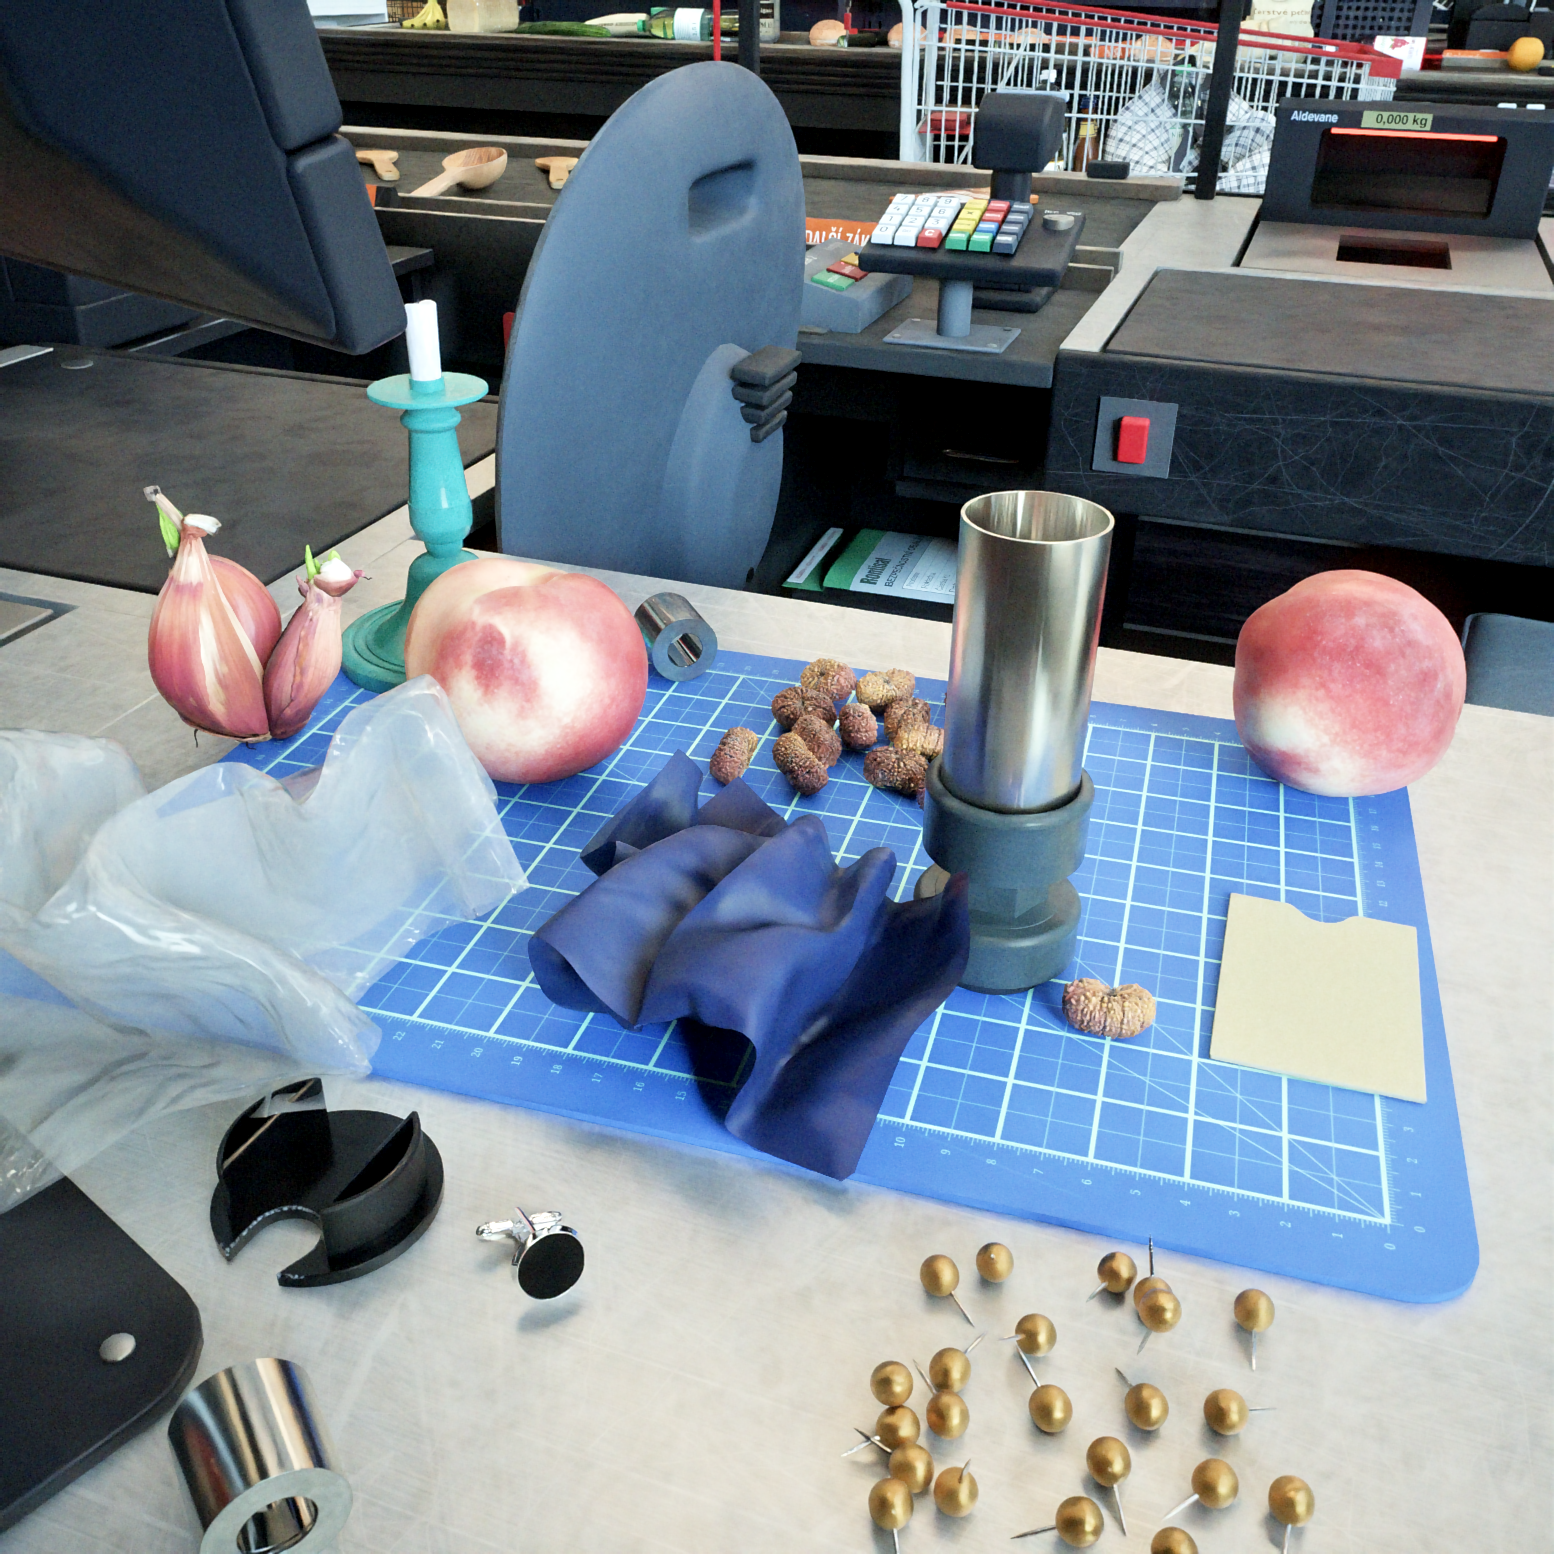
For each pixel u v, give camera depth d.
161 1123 0.415
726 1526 0.313
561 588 0.540
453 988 0.464
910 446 1.568
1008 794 0.425
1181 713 0.631
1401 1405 0.340
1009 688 0.409
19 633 0.700
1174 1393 0.343
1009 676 0.407
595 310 0.794
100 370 1.087
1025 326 1.284
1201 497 1.182
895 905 0.471
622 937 0.422
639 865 0.435
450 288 1.645
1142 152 3.089
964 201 1.742
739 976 0.394
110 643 0.685
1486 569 1.946
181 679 0.567
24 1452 0.319
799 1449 0.329
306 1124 0.399
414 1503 0.317
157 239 0.253
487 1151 0.407
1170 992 0.466
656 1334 0.355
